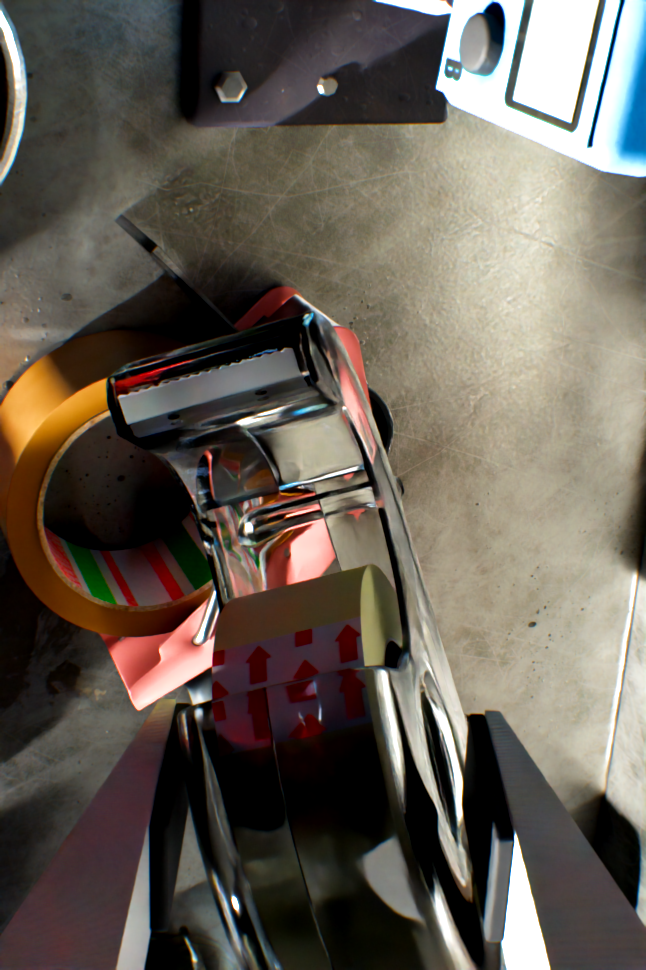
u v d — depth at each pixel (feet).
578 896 0.467
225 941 2.210
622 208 1.982
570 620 2.226
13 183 1.655
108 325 1.766
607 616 2.252
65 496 1.829
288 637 0.587
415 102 1.765
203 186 1.745
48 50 1.611
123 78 1.657
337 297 1.870
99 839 0.489
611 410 2.105
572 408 2.077
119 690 1.967
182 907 2.152
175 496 1.889
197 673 1.759
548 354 2.026
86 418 1.613
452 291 1.930
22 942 0.426
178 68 1.677
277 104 1.699
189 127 1.710
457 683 2.187
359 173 1.816
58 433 1.607
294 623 0.593
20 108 1.254
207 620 1.718
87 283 1.735
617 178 1.961
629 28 1.041
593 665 2.280
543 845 0.500
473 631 2.161
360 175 1.817
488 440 2.042
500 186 1.898
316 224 1.820
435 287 1.918
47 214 1.684
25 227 1.680
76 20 1.610
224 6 1.629
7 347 1.727
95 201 1.701
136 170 1.705
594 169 1.942
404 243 1.877
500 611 2.166
